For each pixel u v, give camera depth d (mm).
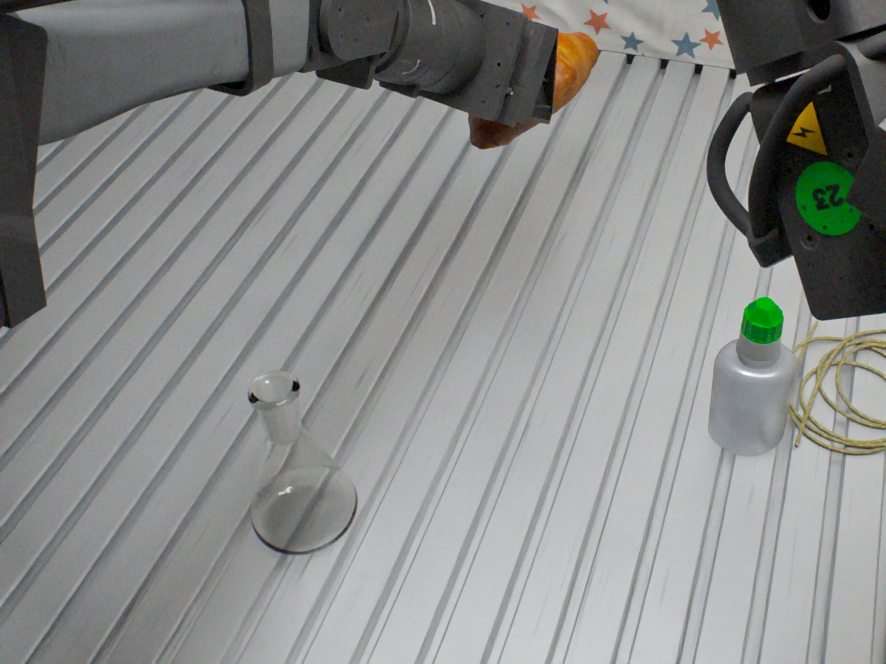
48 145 1001
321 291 856
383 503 705
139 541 682
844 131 325
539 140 1014
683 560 675
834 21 308
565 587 660
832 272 341
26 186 387
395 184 961
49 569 667
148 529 689
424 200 944
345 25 563
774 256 359
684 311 843
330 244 899
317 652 627
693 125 1035
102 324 827
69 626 638
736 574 668
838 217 334
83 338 815
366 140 1011
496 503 706
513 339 818
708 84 1089
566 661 624
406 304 846
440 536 687
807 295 350
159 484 730
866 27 305
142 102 449
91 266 876
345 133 1020
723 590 660
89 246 901
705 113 1050
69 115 412
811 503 708
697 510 704
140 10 440
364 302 847
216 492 711
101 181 961
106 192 949
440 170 977
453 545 682
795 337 824
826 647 632
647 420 760
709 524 710
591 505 706
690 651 642
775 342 679
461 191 954
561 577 666
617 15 1108
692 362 818
